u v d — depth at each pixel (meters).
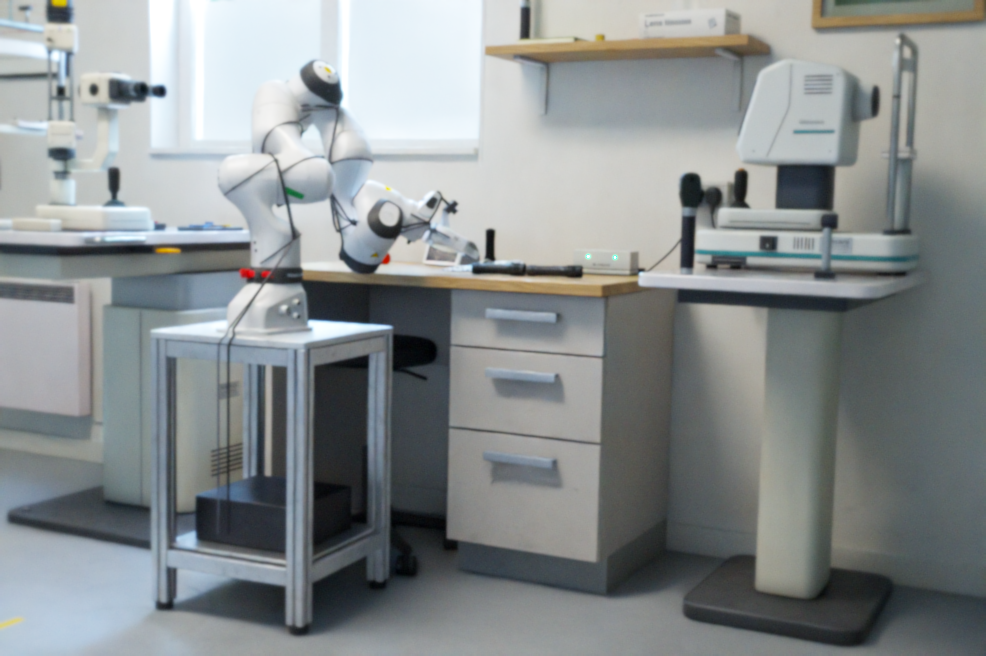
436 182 3.560
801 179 2.737
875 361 3.040
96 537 3.289
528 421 2.911
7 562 3.071
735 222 2.792
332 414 3.501
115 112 3.155
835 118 2.650
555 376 2.850
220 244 3.565
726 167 3.172
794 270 2.762
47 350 4.196
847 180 3.038
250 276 2.724
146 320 3.467
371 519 2.904
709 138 3.186
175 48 4.099
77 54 4.144
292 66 3.941
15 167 4.314
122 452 3.546
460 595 2.891
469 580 3.008
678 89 3.214
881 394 3.040
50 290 4.177
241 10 4.015
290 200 2.733
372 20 3.795
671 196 3.244
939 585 3.001
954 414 2.966
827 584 2.906
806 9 3.051
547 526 2.910
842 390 3.082
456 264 3.342
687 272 2.497
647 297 3.052
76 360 4.137
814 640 2.628
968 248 2.923
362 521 3.179
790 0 3.067
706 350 3.233
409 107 3.759
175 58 4.102
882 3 2.965
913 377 3.003
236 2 4.021
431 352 3.123
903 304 3.000
